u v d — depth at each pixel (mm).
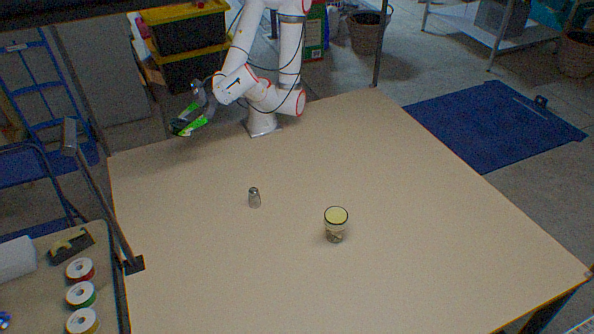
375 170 1620
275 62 4063
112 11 218
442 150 1711
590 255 2263
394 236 1367
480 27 4094
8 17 200
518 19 3798
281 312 1162
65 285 1353
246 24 1458
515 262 1283
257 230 1392
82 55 2820
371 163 1652
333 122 1874
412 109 3376
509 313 1152
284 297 1198
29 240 1422
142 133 3178
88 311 1233
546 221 2455
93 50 2830
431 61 4048
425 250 1322
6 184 1755
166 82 3632
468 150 2946
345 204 1481
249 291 1214
